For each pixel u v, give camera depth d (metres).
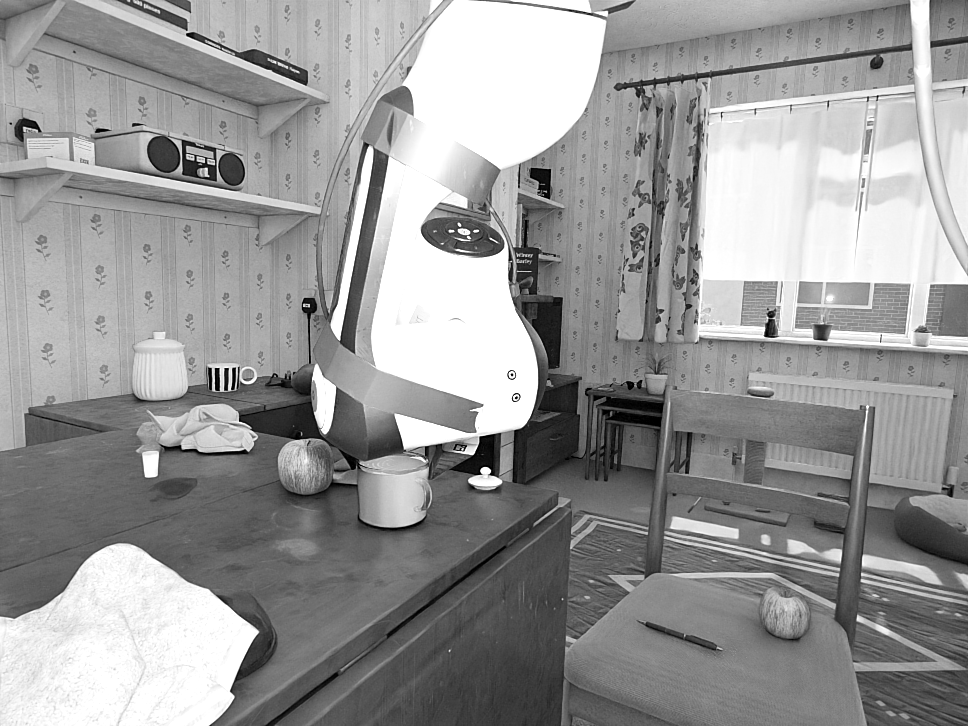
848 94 3.062
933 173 0.169
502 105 0.358
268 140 2.085
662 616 1.079
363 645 0.517
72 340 1.596
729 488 1.233
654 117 3.291
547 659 0.845
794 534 2.718
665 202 3.280
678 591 1.171
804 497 1.162
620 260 3.652
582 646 0.986
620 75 3.557
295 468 0.821
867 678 1.683
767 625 1.022
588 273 3.756
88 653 0.376
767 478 3.355
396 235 0.386
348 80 1.908
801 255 3.219
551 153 3.804
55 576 0.589
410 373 0.429
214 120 1.900
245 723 0.412
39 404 1.541
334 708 0.457
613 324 3.707
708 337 3.396
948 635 1.916
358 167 0.402
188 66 1.657
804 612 1.000
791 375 3.185
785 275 3.302
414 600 0.580
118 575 0.483
